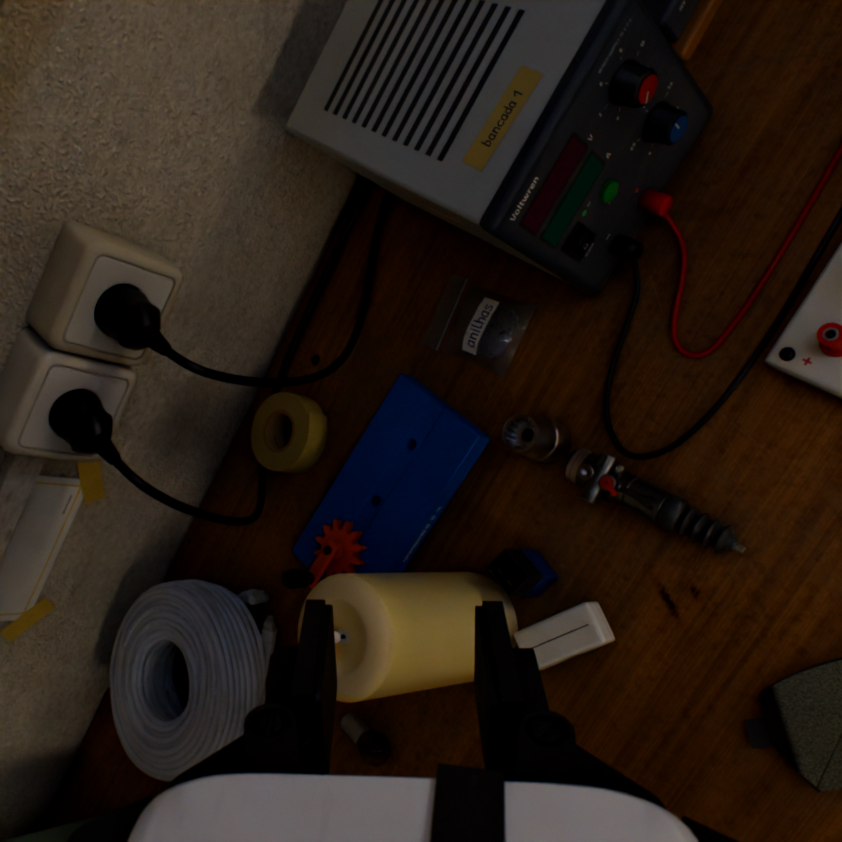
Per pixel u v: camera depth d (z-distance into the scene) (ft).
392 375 2.111
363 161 1.631
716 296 1.594
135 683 2.345
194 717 2.151
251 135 2.020
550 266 1.569
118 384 1.951
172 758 2.176
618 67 1.371
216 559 2.456
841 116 1.495
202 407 2.370
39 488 2.131
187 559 2.547
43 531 2.211
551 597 1.725
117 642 2.432
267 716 0.598
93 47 1.679
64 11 1.610
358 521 2.028
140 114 1.813
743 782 1.434
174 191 1.962
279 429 2.328
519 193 1.389
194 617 2.200
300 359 2.349
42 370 1.804
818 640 1.392
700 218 1.639
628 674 1.594
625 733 1.581
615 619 1.628
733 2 1.663
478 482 1.889
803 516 1.436
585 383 1.750
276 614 2.254
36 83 1.644
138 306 1.752
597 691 1.630
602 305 1.751
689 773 1.494
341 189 2.290
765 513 1.477
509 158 1.396
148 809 0.477
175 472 2.432
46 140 1.713
